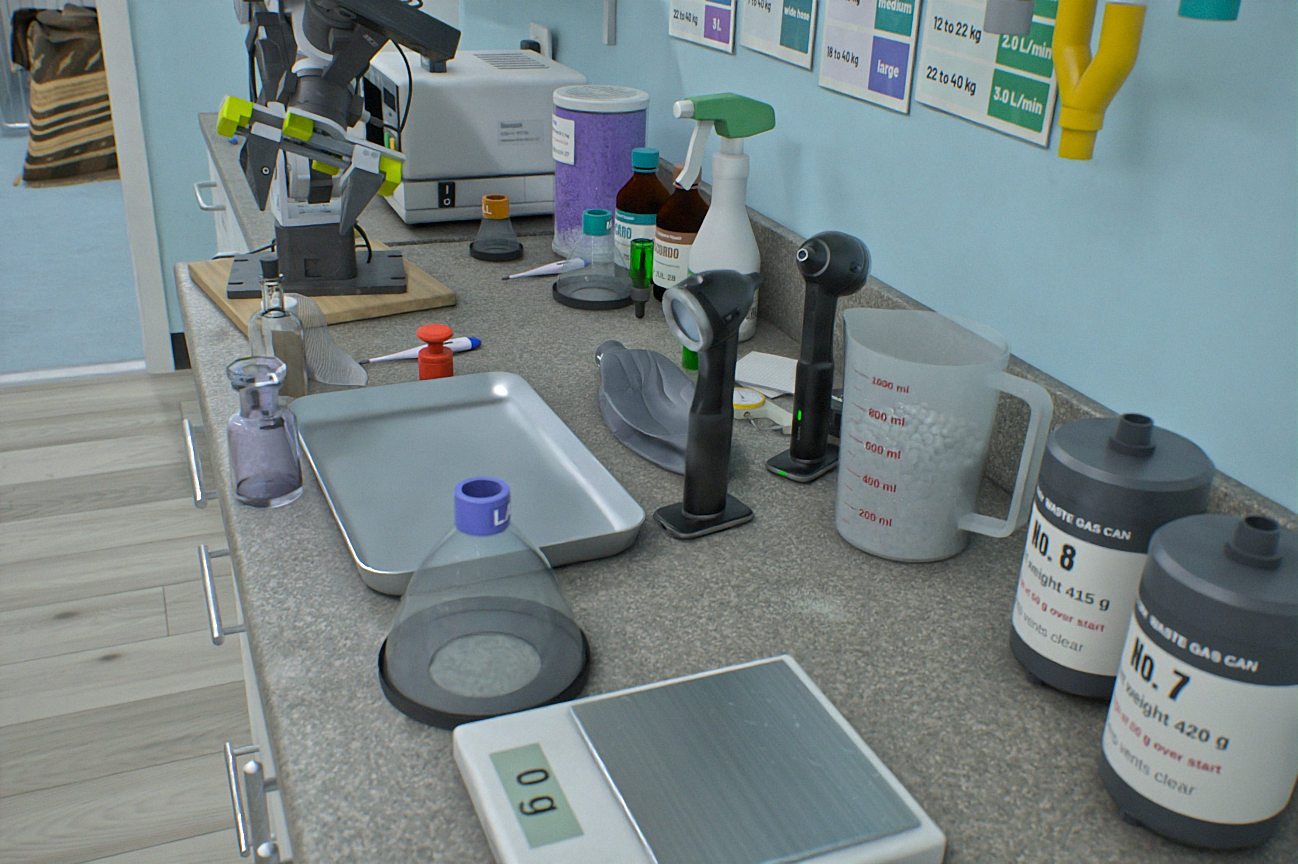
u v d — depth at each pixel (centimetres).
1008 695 73.1
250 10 131.5
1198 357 80.0
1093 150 78.6
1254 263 75.0
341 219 109.7
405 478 94.5
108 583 246.0
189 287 133.5
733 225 120.4
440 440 100.8
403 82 152.7
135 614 236.6
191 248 334.8
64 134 517.4
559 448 99.3
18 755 199.2
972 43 96.1
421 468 96.1
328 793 63.2
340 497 91.3
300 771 64.6
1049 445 70.1
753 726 64.8
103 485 283.0
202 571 134.7
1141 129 82.0
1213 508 77.8
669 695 66.9
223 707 212.3
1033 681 73.9
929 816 63.4
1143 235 83.0
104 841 183.0
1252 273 75.3
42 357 350.3
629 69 162.1
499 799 59.6
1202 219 78.3
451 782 64.3
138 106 314.4
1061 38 77.5
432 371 111.2
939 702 72.2
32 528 264.2
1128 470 66.8
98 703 212.0
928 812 63.7
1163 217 81.2
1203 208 78.1
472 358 118.1
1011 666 75.7
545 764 62.0
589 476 94.4
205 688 216.9
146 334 338.0
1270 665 56.0
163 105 318.0
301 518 88.8
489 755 62.5
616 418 105.6
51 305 389.1
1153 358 83.6
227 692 216.1
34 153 514.0
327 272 129.7
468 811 62.5
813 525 90.9
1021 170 93.5
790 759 62.5
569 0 179.8
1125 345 85.8
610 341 115.0
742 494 94.9
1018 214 94.5
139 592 243.6
